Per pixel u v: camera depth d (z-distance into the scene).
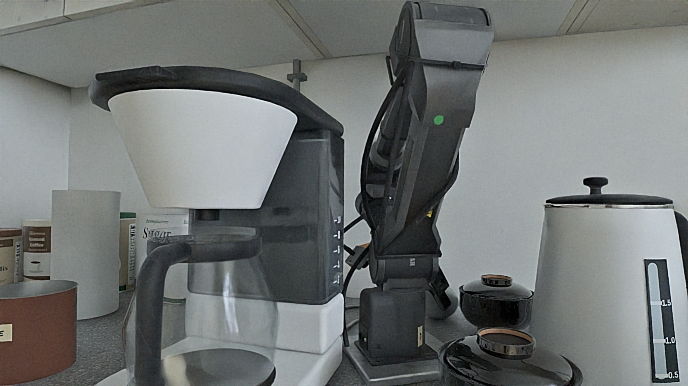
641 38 0.681
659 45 0.673
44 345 0.423
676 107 0.663
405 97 0.356
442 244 0.774
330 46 0.786
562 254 0.376
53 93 1.037
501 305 0.539
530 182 0.730
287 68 0.887
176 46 0.788
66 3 0.653
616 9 0.614
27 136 0.971
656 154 0.670
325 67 0.860
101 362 0.469
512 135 0.741
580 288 0.358
